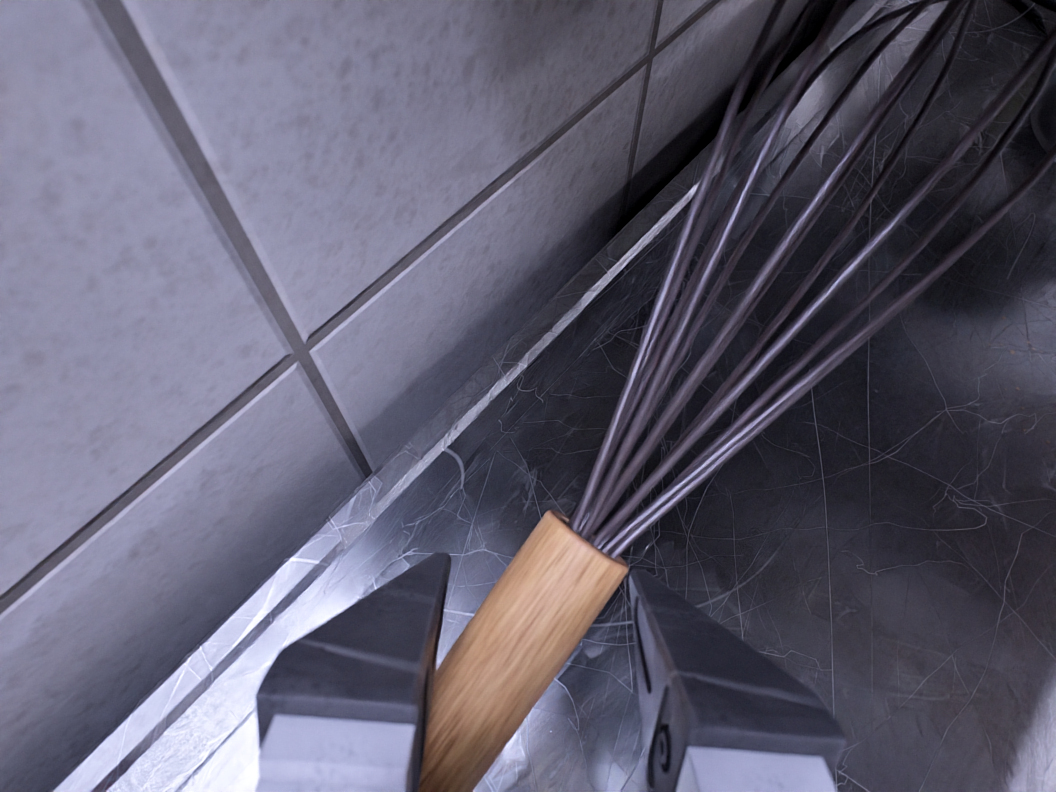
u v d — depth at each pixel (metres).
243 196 0.174
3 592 0.190
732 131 0.367
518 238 0.307
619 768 0.279
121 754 0.228
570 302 0.314
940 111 0.461
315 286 0.217
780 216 0.417
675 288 0.166
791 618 0.307
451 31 0.197
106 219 0.149
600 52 0.268
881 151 0.443
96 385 0.173
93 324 0.162
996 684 0.294
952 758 0.281
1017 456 0.343
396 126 0.203
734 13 0.348
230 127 0.159
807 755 0.115
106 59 0.130
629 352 0.372
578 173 0.316
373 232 0.224
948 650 0.300
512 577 0.155
